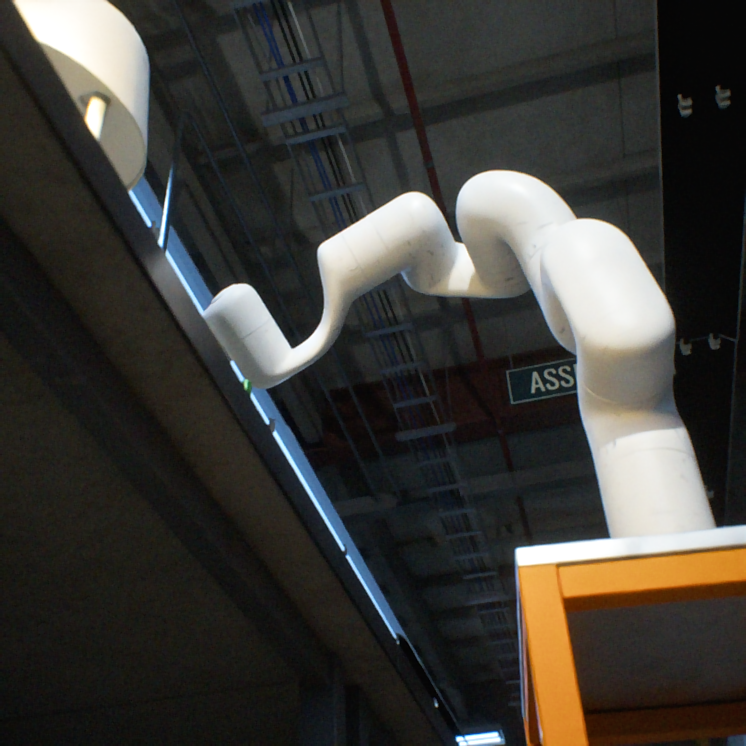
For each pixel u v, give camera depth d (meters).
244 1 2.717
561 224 1.099
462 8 3.618
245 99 3.903
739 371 4.780
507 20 3.663
